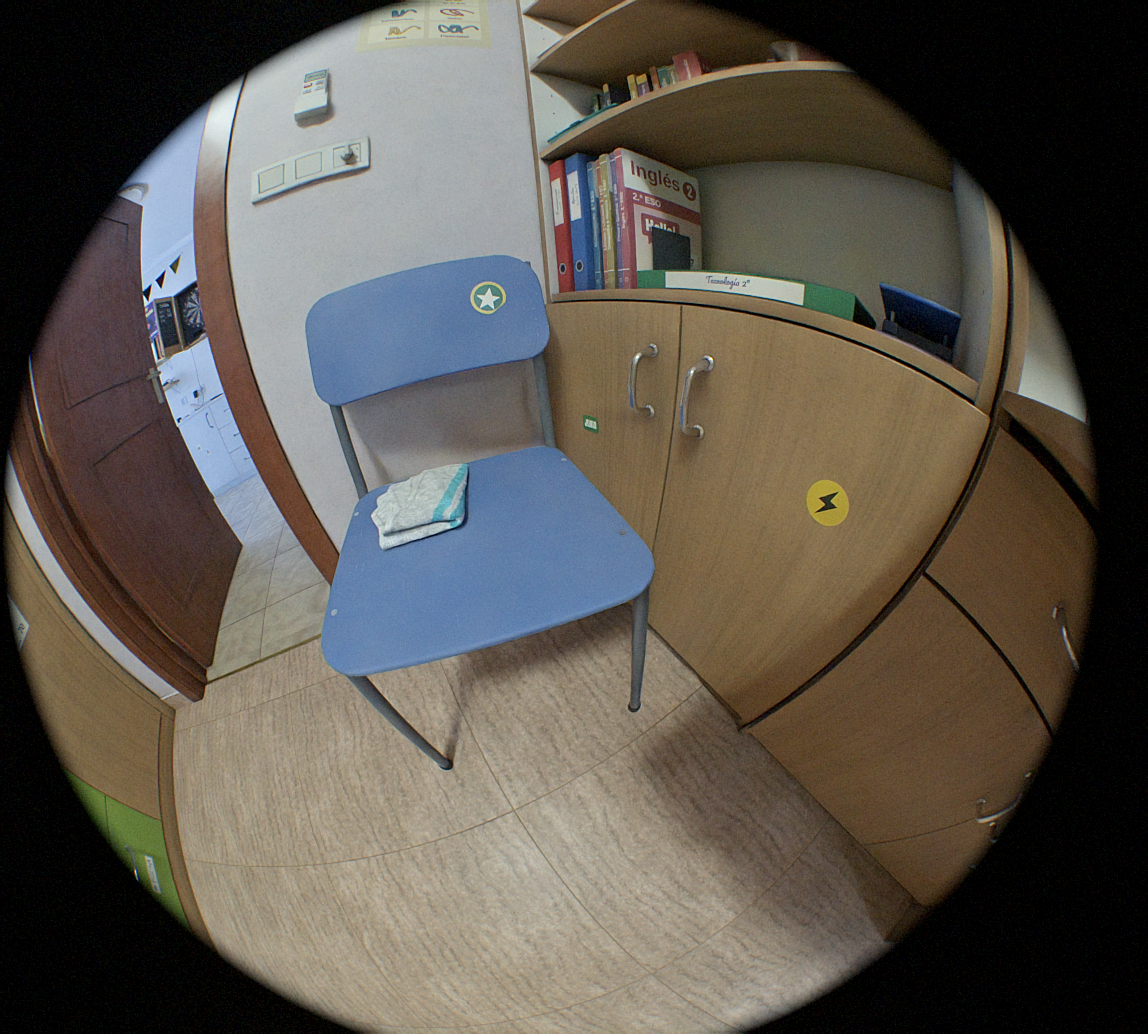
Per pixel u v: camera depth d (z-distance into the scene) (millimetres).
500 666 713
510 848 377
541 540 386
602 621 795
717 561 440
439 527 402
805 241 263
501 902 277
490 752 546
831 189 147
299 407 439
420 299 387
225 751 405
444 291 392
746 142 161
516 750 549
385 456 593
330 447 516
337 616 306
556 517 419
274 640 746
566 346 552
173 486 644
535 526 408
